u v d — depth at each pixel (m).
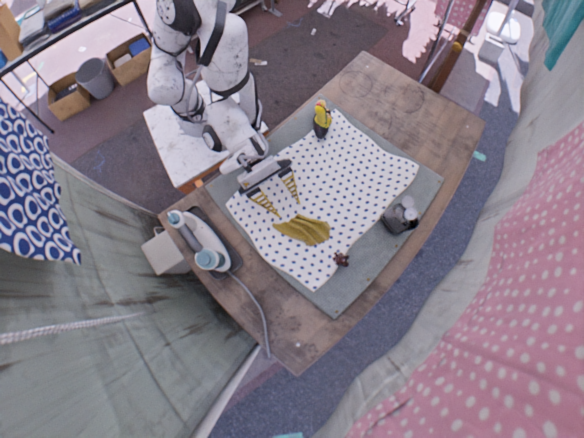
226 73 0.524
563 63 0.536
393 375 0.146
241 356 0.297
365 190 0.589
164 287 0.403
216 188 0.591
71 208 0.347
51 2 1.168
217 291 0.362
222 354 0.267
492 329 0.061
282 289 0.383
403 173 0.618
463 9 1.784
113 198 0.582
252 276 0.407
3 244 0.084
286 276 0.406
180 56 0.722
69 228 0.283
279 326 0.299
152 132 0.854
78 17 1.225
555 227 0.097
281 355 0.234
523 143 0.529
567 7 0.344
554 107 0.451
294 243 0.478
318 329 0.294
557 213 0.105
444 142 0.693
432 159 0.653
